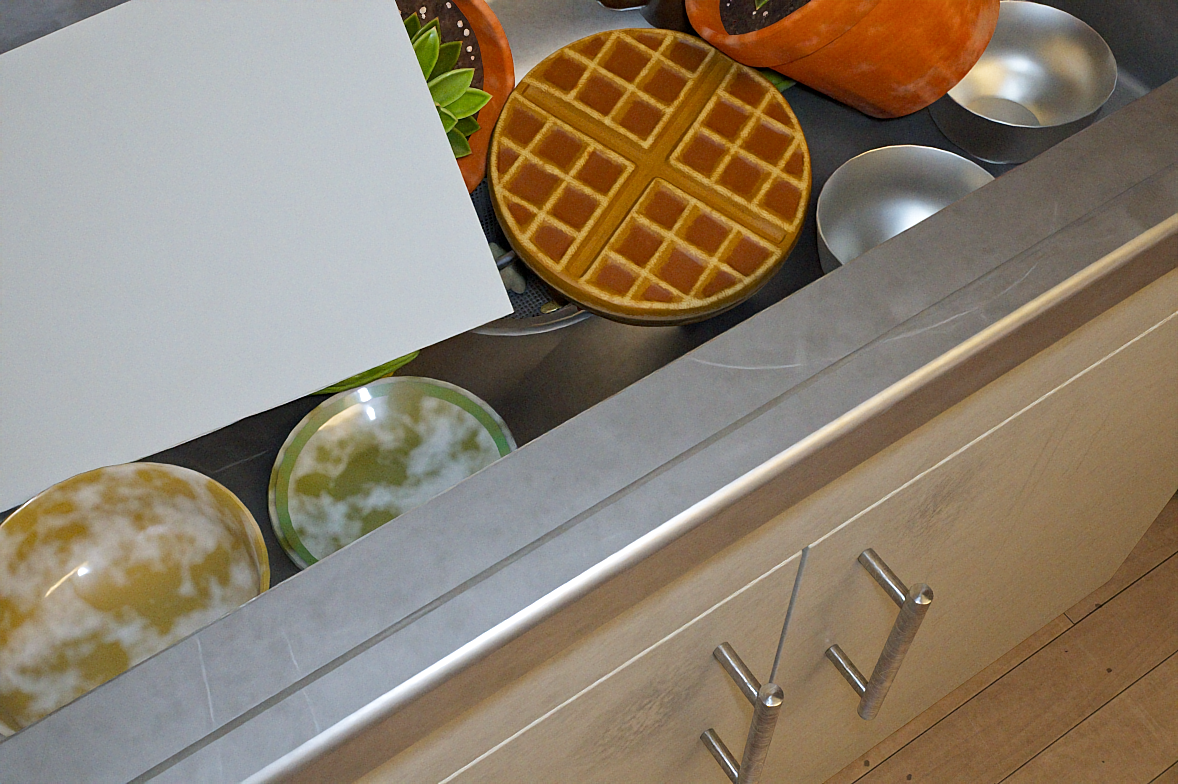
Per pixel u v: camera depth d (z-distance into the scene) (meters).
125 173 0.626
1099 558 1.078
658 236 0.669
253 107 0.621
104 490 0.588
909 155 0.691
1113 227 0.463
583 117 0.693
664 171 0.686
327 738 0.366
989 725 1.225
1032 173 0.483
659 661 0.594
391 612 0.389
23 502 0.632
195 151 0.623
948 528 0.722
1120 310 0.610
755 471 0.411
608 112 0.694
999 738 1.218
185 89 0.623
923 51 0.672
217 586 0.598
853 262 0.461
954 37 0.676
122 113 0.626
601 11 0.836
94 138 0.627
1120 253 0.457
